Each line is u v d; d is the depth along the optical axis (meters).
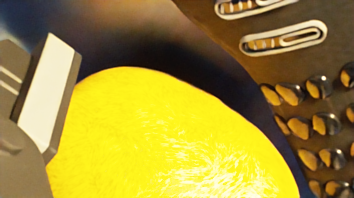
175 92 0.157
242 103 0.187
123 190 0.145
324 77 0.150
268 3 0.140
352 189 0.165
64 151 0.149
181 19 0.178
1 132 0.117
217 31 0.150
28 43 0.180
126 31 0.179
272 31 0.145
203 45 0.181
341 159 0.161
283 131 0.164
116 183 0.145
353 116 0.154
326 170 0.165
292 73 0.152
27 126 0.128
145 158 0.146
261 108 0.188
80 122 0.150
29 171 0.118
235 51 0.153
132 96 0.153
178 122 0.151
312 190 0.171
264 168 0.153
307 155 0.164
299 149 0.165
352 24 0.142
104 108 0.151
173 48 0.181
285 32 0.144
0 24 0.178
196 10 0.147
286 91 0.154
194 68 0.183
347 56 0.147
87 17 0.178
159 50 0.181
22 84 0.146
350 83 0.149
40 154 0.123
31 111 0.132
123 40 0.180
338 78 0.150
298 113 0.158
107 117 0.150
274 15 0.143
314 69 0.150
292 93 0.154
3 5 0.176
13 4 0.176
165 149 0.147
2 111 0.135
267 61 0.152
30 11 0.177
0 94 0.138
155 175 0.145
